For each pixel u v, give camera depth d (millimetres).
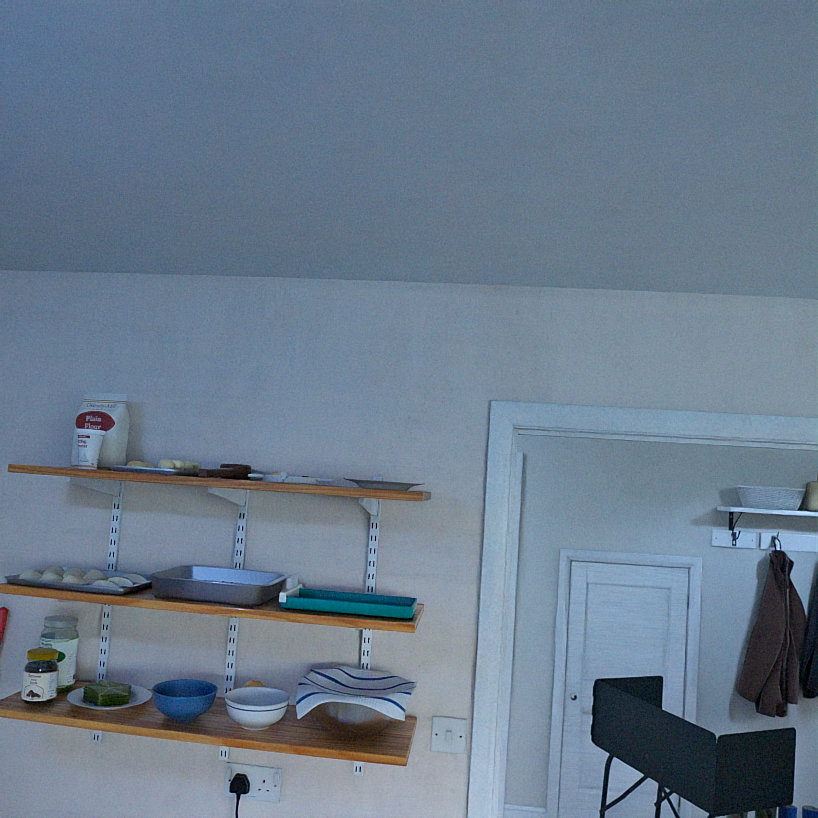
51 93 1025
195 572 1821
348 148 1155
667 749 2941
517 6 781
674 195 1246
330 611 1569
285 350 1913
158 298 1965
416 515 1833
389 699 1540
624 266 1653
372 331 1896
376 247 1639
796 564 3895
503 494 1805
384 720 1560
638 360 1820
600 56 862
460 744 1752
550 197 1295
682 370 1807
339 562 1839
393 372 1878
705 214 1318
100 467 1785
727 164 1115
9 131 1152
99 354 1964
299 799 1784
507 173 1209
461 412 1850
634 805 3842
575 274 1740
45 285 2003
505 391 1845
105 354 1962
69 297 1992
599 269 1689
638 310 1834
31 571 1698
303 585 1841
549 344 1847
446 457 1841
